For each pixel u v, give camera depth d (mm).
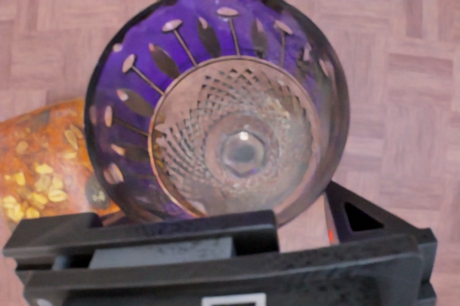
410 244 88
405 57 360
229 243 105
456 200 370
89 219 121
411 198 377
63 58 409
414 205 377
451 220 373
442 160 367
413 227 125
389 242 90
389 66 363
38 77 416
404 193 377
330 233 150
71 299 98
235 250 109
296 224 397
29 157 292
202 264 96
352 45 366
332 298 85
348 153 380
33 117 299
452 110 359
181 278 94
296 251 94
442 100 360
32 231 121
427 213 376
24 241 117
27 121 298
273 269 91
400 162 374
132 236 110
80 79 409
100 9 396
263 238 107
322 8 365
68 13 402
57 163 294
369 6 358
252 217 108
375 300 83
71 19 402
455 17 346
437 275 382
